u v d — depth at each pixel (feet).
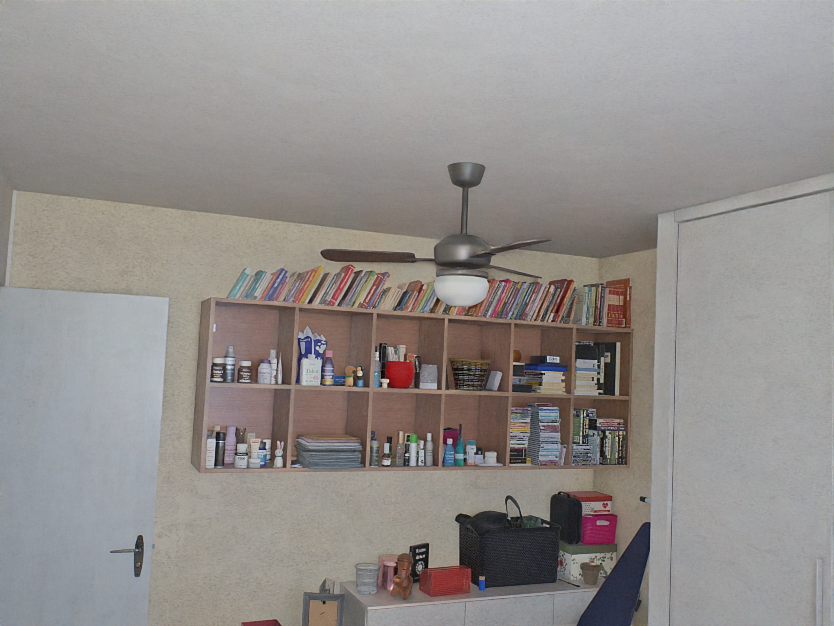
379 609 11.830
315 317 13.089
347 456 12.087
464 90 6.469
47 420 11.150
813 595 8.336
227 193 10.946
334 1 4.983
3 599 10.857
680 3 4.798
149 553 11.484
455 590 12.620
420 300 12.952
